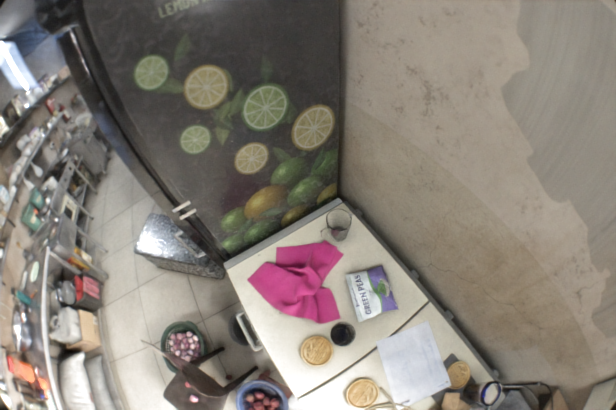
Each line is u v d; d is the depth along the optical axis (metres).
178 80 0.366
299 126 0.644
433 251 0.712
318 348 0.649
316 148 0.751
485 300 0.537
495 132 0.343
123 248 1.899
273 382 1.049
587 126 0.139
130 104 0.330
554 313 0.279
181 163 0.501
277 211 0.869
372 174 0.849
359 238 0.901
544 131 0.234
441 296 0.764
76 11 0.121
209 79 0.406
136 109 0.346
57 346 0.784
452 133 0.449
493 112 0.326
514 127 0.296
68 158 1.933
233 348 1.351
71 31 0.142
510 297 0.433
